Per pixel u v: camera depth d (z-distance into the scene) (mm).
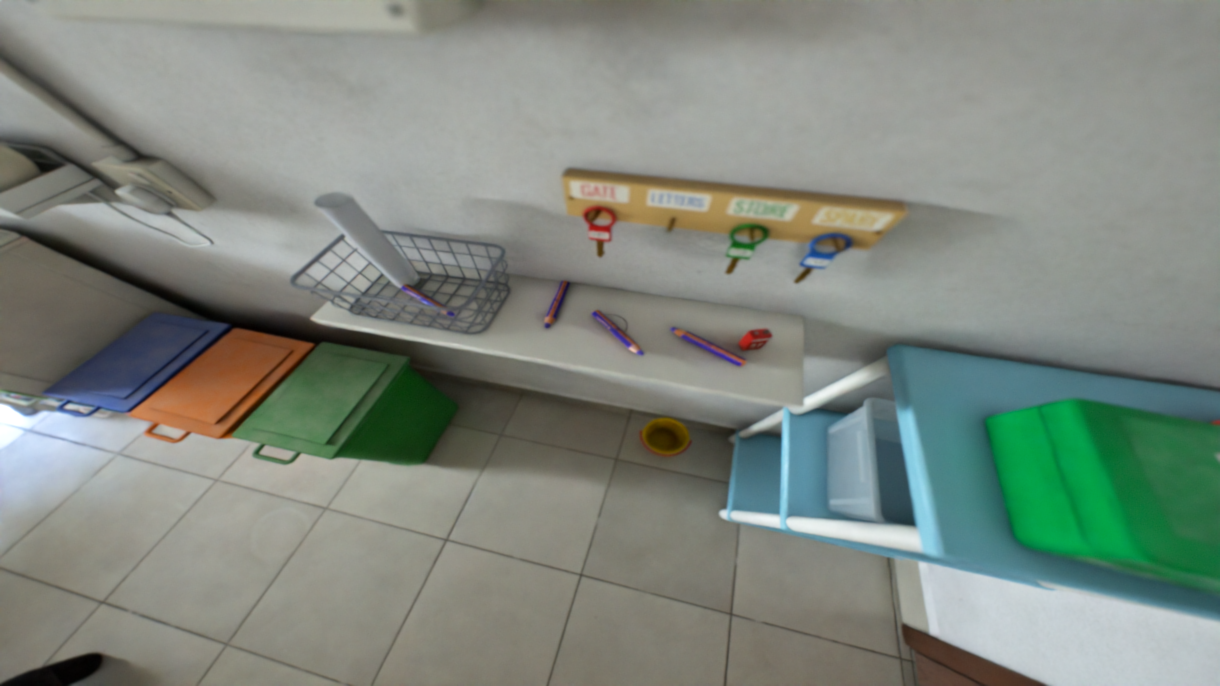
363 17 220
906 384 489
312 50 322
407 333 528
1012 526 378
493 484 1189
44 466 1245
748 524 1012
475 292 449
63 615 994
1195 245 317
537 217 463
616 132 333
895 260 404
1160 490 314
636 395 1116
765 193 345
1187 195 282
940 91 254
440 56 304
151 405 881
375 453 952
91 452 1273
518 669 915
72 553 1084
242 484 1199
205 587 1028
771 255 437
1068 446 354
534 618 976
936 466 421
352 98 359
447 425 1307
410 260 580
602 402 1261
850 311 505
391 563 1058
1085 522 322
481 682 901
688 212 378
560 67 292
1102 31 211
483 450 1258
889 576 1023
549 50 282
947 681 820
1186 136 248
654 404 1168
